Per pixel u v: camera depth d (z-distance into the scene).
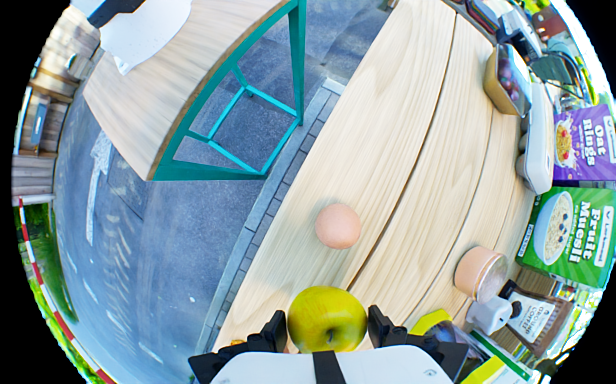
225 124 0.973
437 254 0.208
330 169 0.196
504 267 0.156
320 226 0.156
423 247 0.206
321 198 0.196
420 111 0.204
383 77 0.200
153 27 0.126
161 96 0.168
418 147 0.204
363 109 0.198
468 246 0.214
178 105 0.170
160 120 0.168
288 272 0.194
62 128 0.723
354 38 1.026
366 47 1.033
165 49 0.165
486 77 0.202
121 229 0.901
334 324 0.108
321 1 1.005
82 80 0.759
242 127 0.981
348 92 0.197
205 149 0.965
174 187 0.949
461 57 0.212
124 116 0.161
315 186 0.195
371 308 0.125
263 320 0.192
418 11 0.206
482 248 0.192
